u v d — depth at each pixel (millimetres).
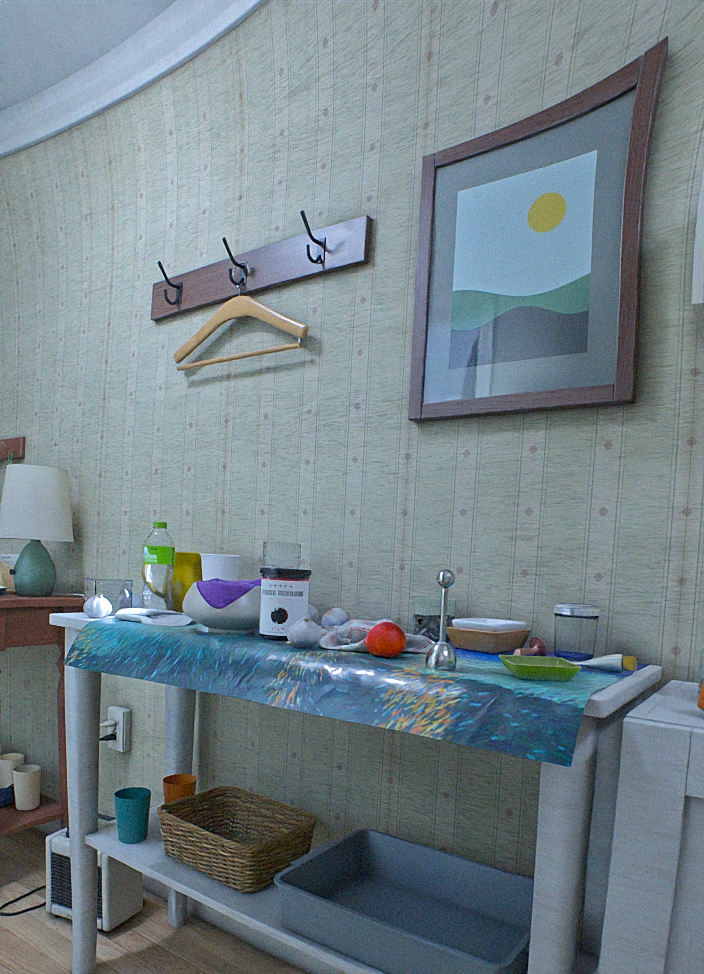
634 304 970
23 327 1985
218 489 1508
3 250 2018
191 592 1059
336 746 1339
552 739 661
